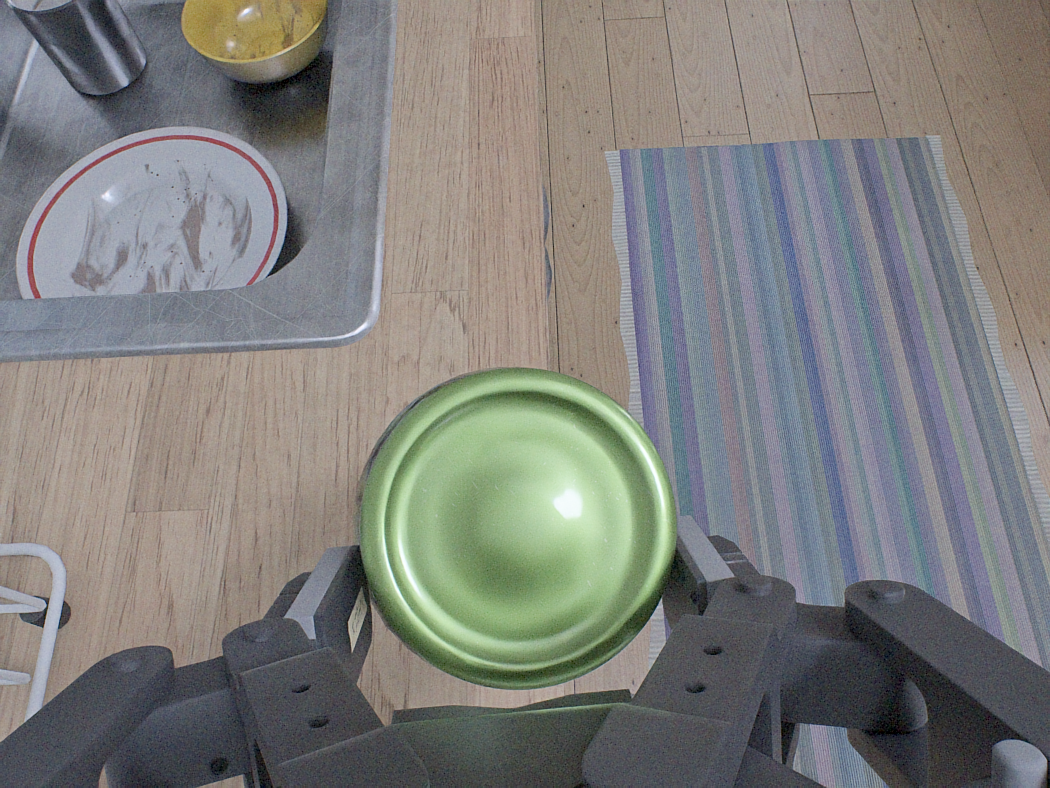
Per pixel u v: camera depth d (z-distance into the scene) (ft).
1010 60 5.477
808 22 5.703
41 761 0.313
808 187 5.079
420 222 1.478
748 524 4.198
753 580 0.413
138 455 1.309
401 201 1.500
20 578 1.232
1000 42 5.549
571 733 0.308
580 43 5.714
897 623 0.365
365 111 1.583
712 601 0.404
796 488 4.269
